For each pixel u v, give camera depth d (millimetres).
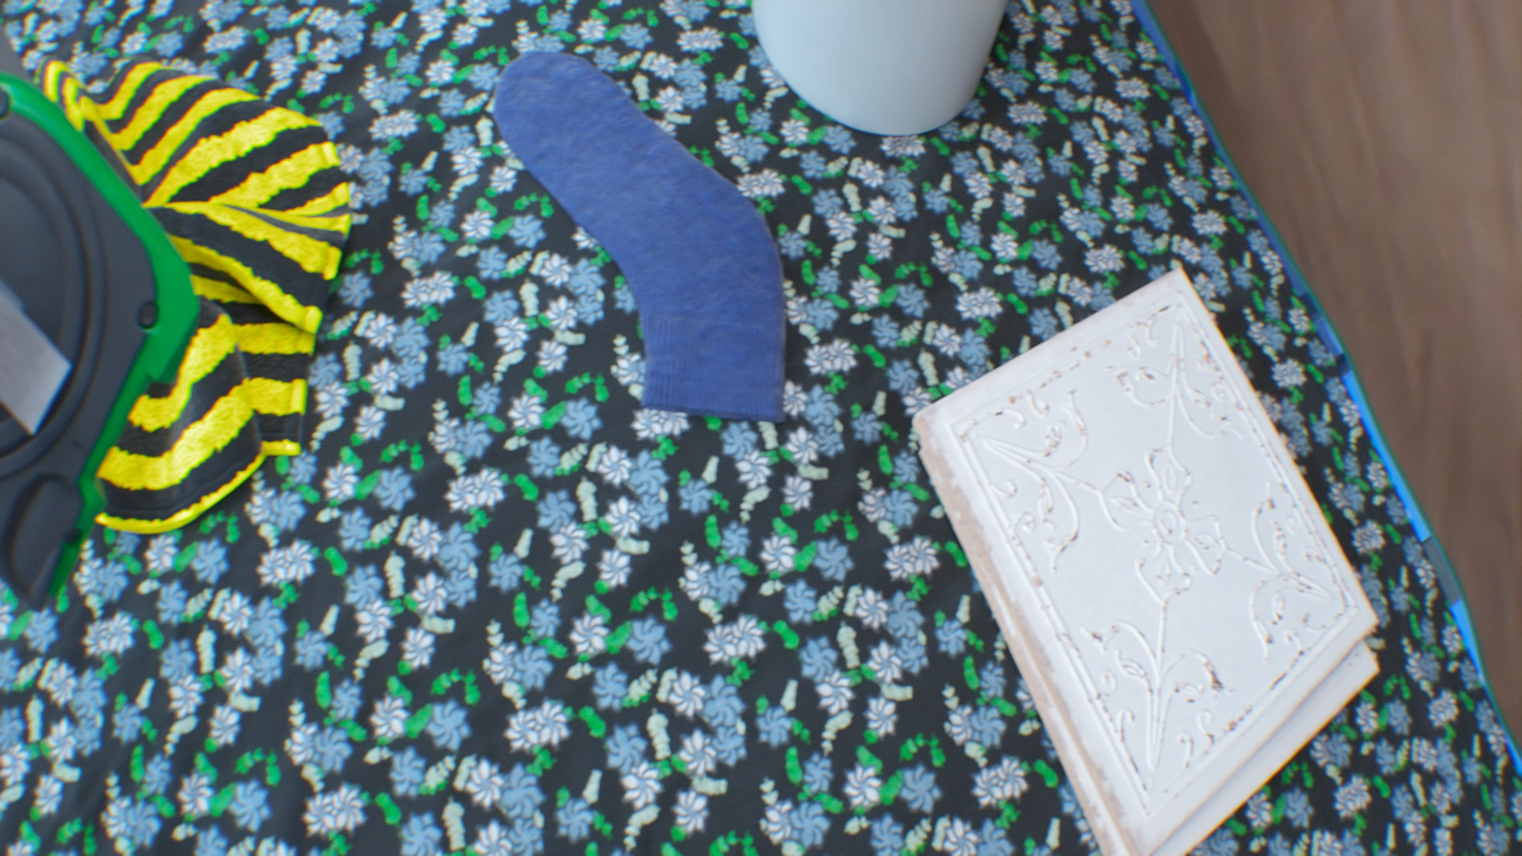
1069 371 532
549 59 576
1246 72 633
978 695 479
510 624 449
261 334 474
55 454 158
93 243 156
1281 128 616
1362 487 578
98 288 158
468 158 544
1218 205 647
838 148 596
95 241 156
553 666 446
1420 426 565
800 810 442
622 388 507
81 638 400
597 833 421
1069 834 460
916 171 601
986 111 634
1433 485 566
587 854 417
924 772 459
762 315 532
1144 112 667
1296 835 480
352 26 568
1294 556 515
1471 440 532
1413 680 531
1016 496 495
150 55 533
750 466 504
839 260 564
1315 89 582
